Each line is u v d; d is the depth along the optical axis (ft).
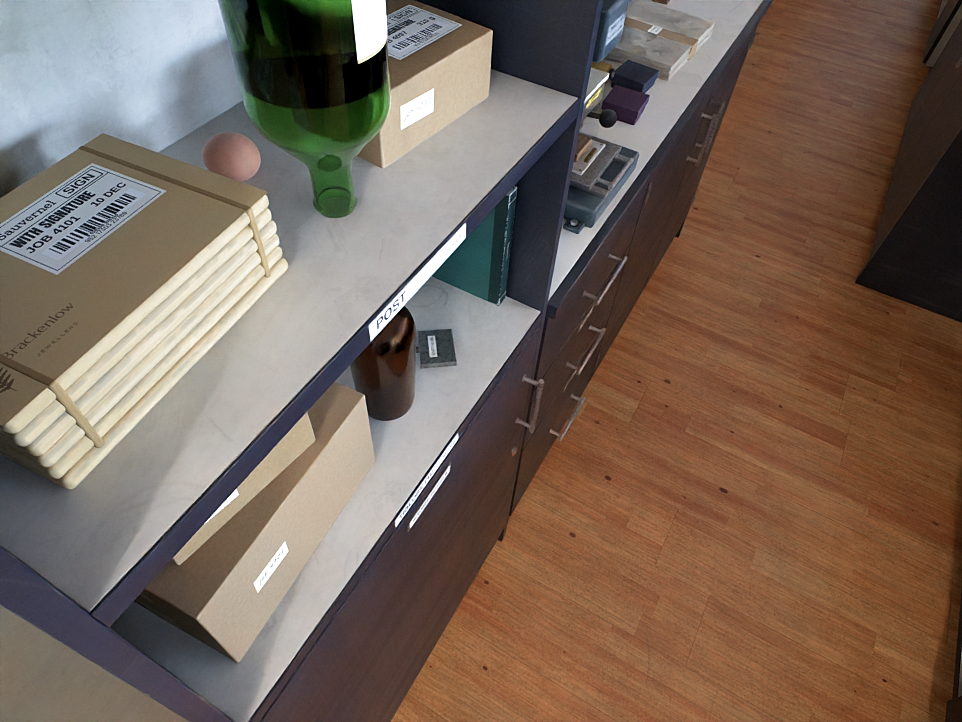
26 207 1.488
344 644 2.670
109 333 1.274
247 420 1.456
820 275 8.007
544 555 5.559
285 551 2.216
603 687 4.925
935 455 6.412
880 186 9.276
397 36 2.126
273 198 1.955
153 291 1.343
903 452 6.415
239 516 2.033
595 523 5.769
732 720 4.827
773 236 8.440
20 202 1.498
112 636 1.257
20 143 1.690
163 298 1.370
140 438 1.413
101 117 1.856
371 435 2.813
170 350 1.453
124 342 1.318
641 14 5.375
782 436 6.462
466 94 2.256
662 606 5.335
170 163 1.620
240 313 1.627
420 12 2.246
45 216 1.472
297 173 2.039
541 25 2.303
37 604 1.045
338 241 1.848
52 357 1.223
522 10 2.301
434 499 2.973
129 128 1.948
